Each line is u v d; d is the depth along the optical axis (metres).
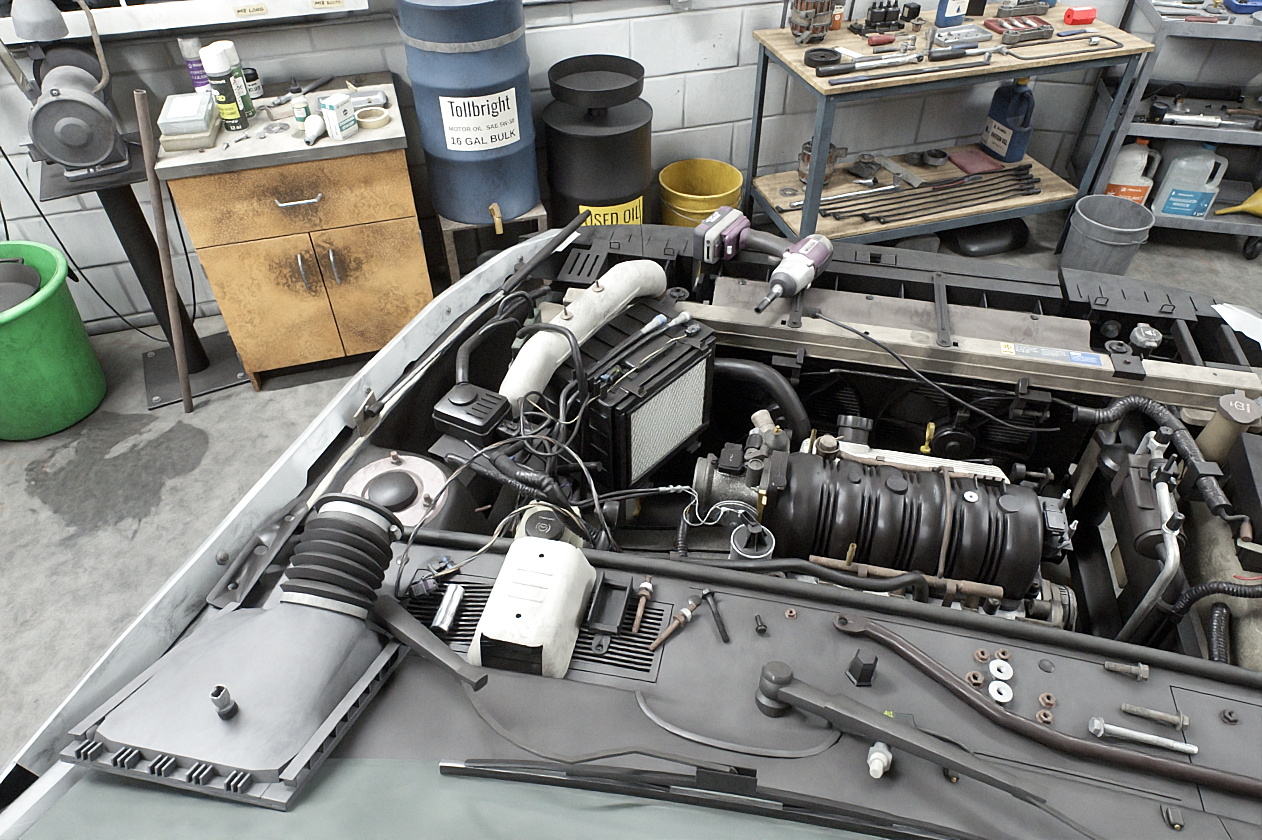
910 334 1.650
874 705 0.947
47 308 2.380
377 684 0.906
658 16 2.790
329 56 2.578
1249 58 3.167
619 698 0.928
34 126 2.010
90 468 2.469
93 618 2.083
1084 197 3.101
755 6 2.862
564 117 2.706
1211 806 0.861
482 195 2.608
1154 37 2.791
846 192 3.137
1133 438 1.733
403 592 1.067
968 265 1.836
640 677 0.976
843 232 2.923
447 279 3.195
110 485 2.417
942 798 0.822
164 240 2.299
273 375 2.764
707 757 0.850
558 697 0.922
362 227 2.431
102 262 2.790
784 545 1.330
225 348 2.871
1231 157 3.411
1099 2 3.157
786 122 3.188
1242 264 3.217
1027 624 1.005
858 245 1.931
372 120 2.304
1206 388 1.543
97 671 0.897
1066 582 2.134
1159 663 0.972
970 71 2.601
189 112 2.225
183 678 0.836
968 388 1.660
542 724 0.880
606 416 1.423
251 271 2.421
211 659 0.854
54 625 2.069
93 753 0.768
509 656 0.998
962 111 3.386
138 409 2.661
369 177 2.340
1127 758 0.882
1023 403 1.617
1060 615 1.263
